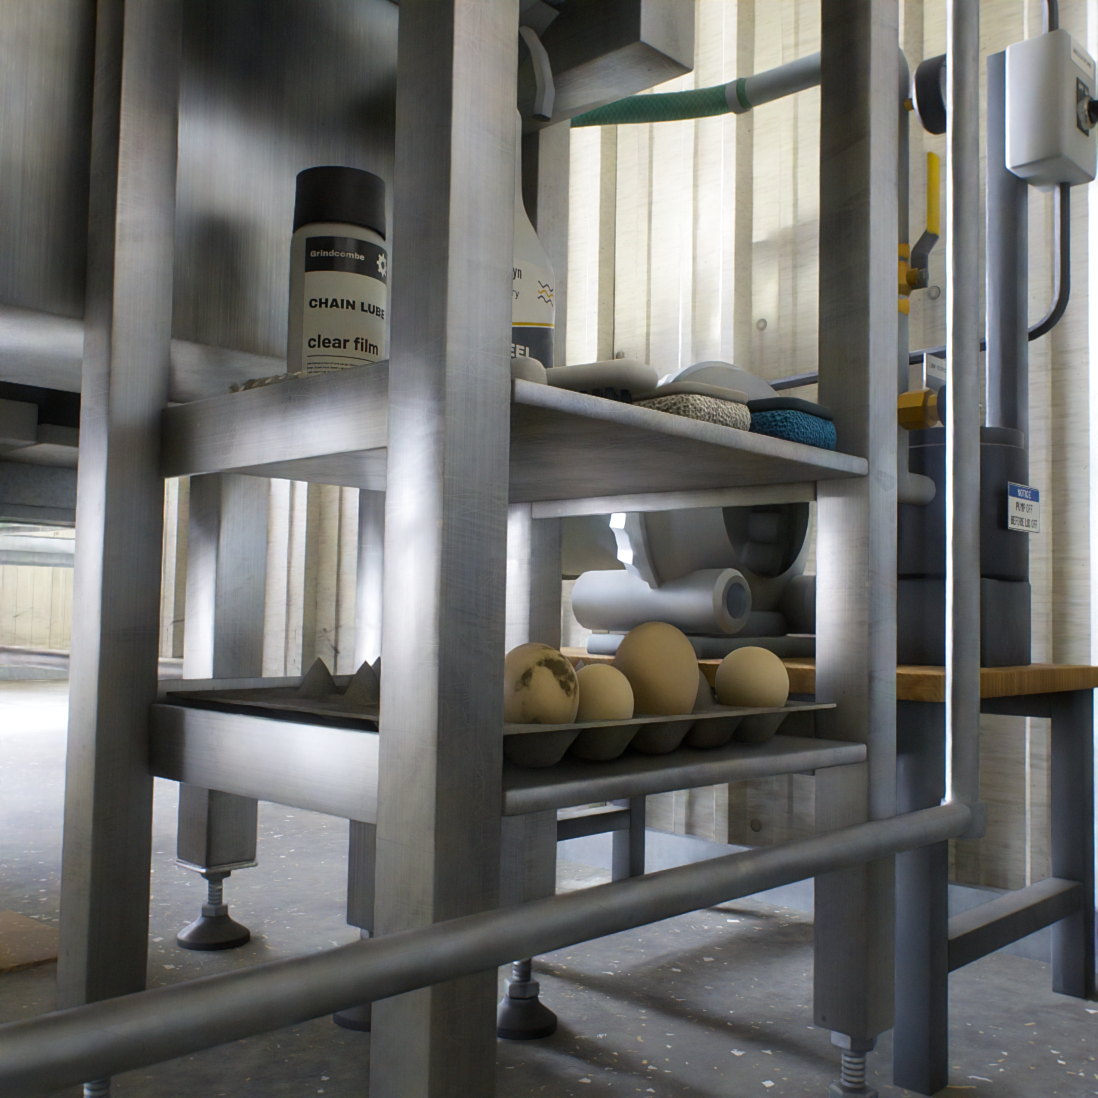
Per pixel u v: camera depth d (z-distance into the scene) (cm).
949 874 126.1
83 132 75.3
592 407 54.7
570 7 85.6
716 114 110.3
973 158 77.3
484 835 49.1
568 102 90.6
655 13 81.9
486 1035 48.9
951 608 76.2
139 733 69.8
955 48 78.0
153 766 69.7
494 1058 49.3
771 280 145.8
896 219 77.6
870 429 74.5
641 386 61.2
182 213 80.3
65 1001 68.6
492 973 49.2
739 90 107.4
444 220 48.7
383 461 71.2
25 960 109.0
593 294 163.8
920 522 100.6
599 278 163.4
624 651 63.9
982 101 128.2
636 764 60.0
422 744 47.9
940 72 92.5
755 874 56.6
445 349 48.3
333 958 39.1
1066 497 119.8
